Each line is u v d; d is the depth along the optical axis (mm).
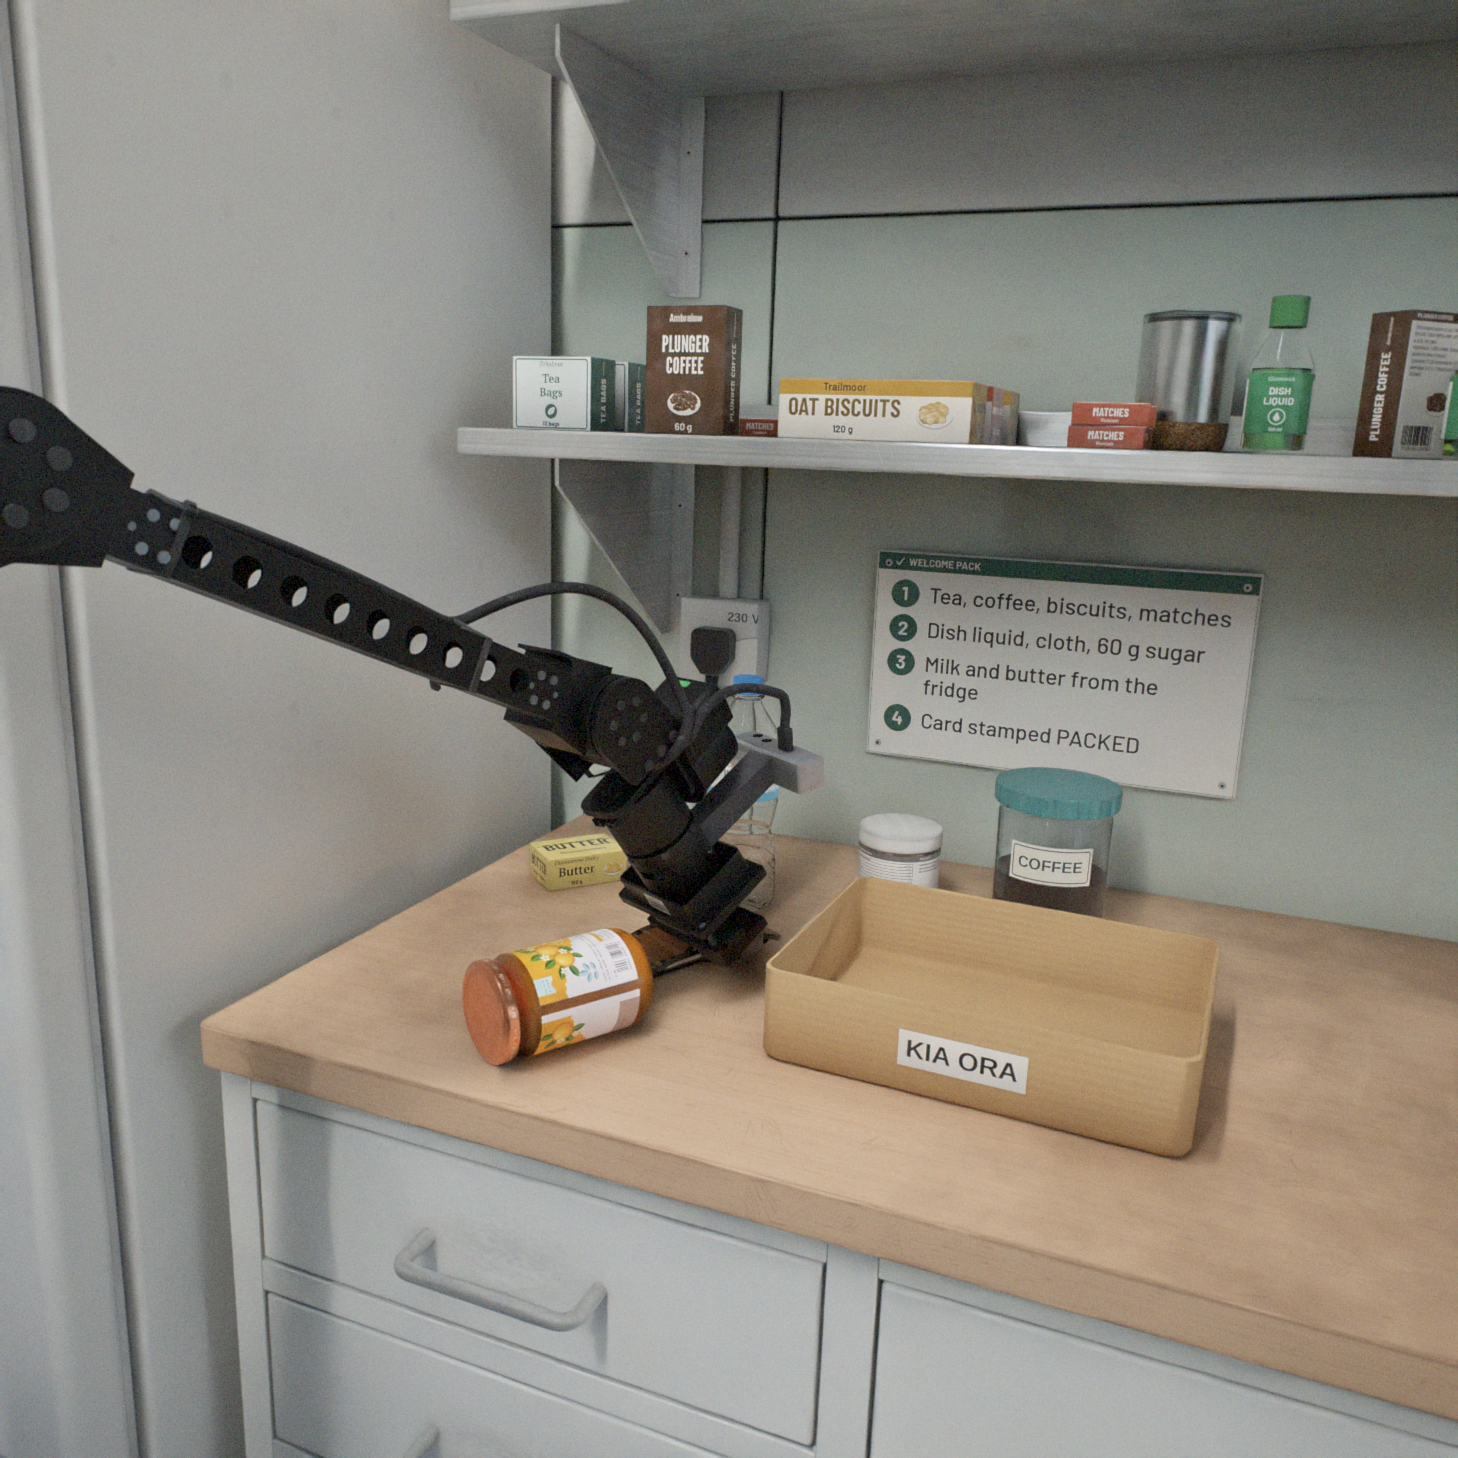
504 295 1147
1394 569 1019
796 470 1199
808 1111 755
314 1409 899
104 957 817
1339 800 1071
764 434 1097
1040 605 1128
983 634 1153
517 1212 786
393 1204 827
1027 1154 717
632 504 1170
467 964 945
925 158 1096
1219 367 945
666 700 888
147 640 814
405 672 1075
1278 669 1068
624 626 1305
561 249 1247
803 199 1144
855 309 1146
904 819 1109
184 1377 926
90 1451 850
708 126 1165
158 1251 886
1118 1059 715
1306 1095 793
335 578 640
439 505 1092
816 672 1232
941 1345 687
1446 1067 836
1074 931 913
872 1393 721
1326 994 943
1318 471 794
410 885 1119
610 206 1218
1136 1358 644
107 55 736
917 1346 693
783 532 1216
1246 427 857
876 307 1138
